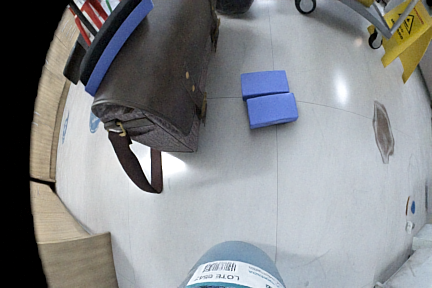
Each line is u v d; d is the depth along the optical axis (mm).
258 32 409
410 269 192
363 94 390
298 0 368
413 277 147
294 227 348
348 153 367
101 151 372
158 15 128
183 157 367
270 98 340
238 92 384
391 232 336
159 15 129
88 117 395
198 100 261
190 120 250
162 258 338
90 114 396
